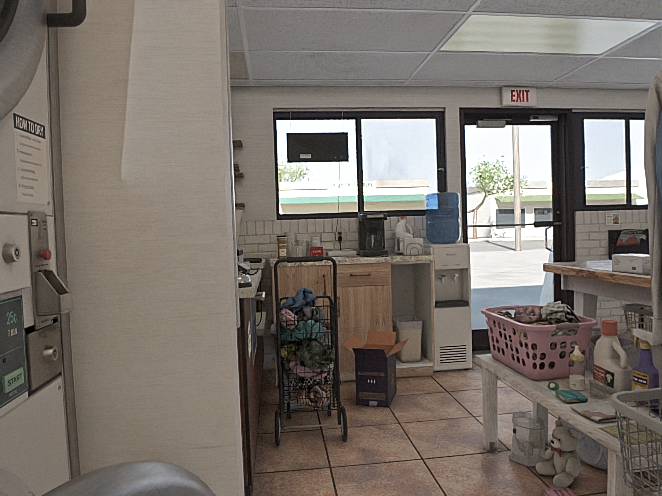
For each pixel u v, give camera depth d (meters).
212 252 0.919
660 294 1.080
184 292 0.916
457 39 2.988
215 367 0.927
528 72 3.662
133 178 0.899
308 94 3.865
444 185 4.055
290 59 3.251
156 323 0.912
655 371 1.645
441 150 4.043
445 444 2.462
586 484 2.015
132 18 0.889
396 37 2.912
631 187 4.256
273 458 2.375
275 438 2.448
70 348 0.889
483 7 2.541
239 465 0.978
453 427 2.668
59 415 0.838
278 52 3.119
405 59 3.325
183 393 0.922
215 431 0.931
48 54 0.840
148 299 0.909
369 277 3.468
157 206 0.905
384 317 3.490
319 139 3.915
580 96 4.125
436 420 2.775
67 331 0.880
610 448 1.430
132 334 0.908
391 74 3.649
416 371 3.601
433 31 2.844
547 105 4.093
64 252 0.881
